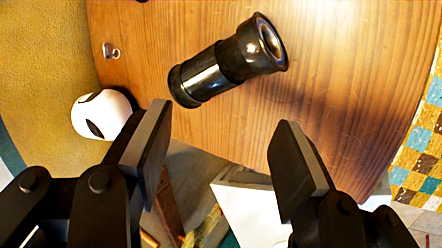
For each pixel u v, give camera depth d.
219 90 0.145
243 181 0.384
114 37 0.234
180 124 0.240
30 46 0.186
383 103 0.113
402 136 0.112
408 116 0.104
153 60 0.214
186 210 0.783
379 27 0.093
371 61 0.106
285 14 0.124
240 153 0.210
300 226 0.052
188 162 0.703
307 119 0.153
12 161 0.192
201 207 0.915
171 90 0.158
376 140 0.127
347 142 0.142
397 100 0.106
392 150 0.121
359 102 0.124
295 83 0.145
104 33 0.242
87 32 0.269
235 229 0.454
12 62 0.166
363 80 0.115
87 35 0.271
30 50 0.188
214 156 0.888
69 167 0.302
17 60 0.173
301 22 0.121
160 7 0.174
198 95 0.153
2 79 0.158
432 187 0.616
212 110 0.202
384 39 0.094
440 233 0.634
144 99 0.257
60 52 0.237
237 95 0.178
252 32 0.104
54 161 0.270
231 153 0.217
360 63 0.112
